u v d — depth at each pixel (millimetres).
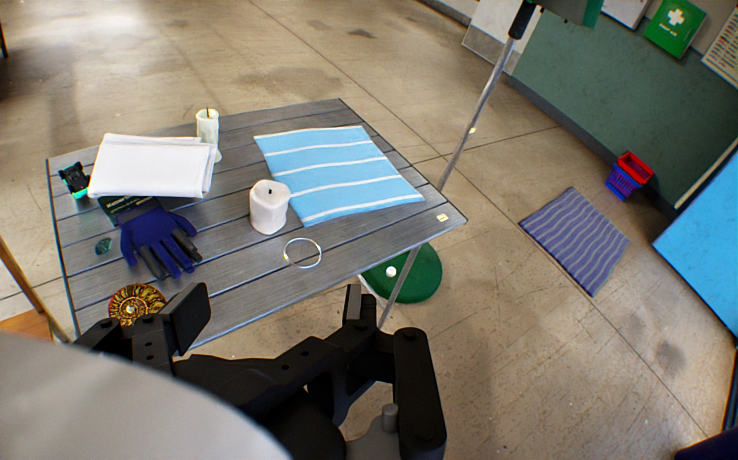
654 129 2763
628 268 2164
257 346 1265
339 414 128
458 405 1301
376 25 3968
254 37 2963
